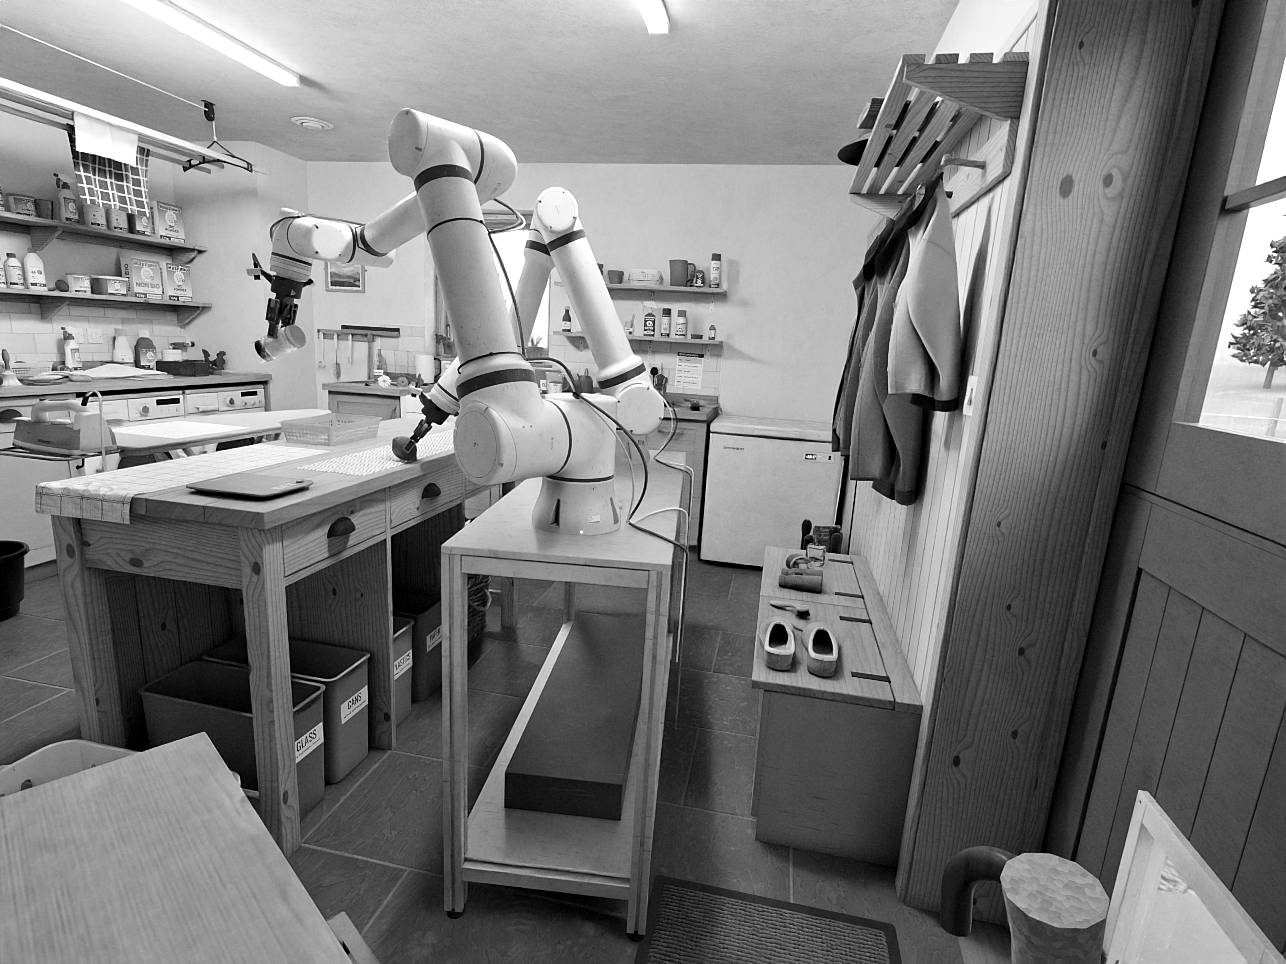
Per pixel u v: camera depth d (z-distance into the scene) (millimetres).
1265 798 880
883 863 1715
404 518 1997
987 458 1356
